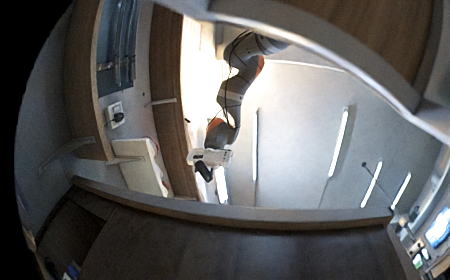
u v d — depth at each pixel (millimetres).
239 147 2545
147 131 748
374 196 3062
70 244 179
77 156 283
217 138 718
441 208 2197
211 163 677
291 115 2269
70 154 245
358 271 185
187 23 829
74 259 172
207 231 246
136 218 237
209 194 1920
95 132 246
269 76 1989
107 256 146
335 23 145
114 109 431
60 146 191
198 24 992
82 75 158
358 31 146
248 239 241
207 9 113
